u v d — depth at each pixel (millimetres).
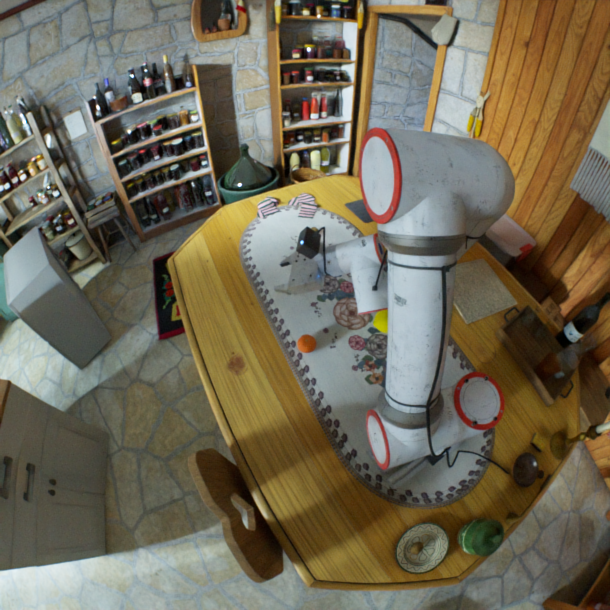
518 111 985
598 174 735
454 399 444
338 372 743
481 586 760
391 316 368
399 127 2485
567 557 717
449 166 249
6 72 644
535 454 564
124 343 1621
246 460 604
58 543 570
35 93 903
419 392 376
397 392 395
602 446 996
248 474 581
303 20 1458
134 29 998
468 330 820
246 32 1404
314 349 765
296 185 1301
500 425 631
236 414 670
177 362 1562
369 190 326
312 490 563
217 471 530
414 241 288
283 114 1983
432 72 2016
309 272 720
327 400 696
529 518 945
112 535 899
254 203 1207
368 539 486
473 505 510
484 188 265
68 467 840
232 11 1275
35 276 973
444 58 1185
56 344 1236
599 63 442
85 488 902
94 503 927
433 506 523
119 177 1680
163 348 1613
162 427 1322
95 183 1758
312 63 1834
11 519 411
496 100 1067
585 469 1032
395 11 1195
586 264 992
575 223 981
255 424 657
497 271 984
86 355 1485
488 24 785
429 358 353
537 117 903
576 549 728
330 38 1669
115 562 803
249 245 1033
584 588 546
